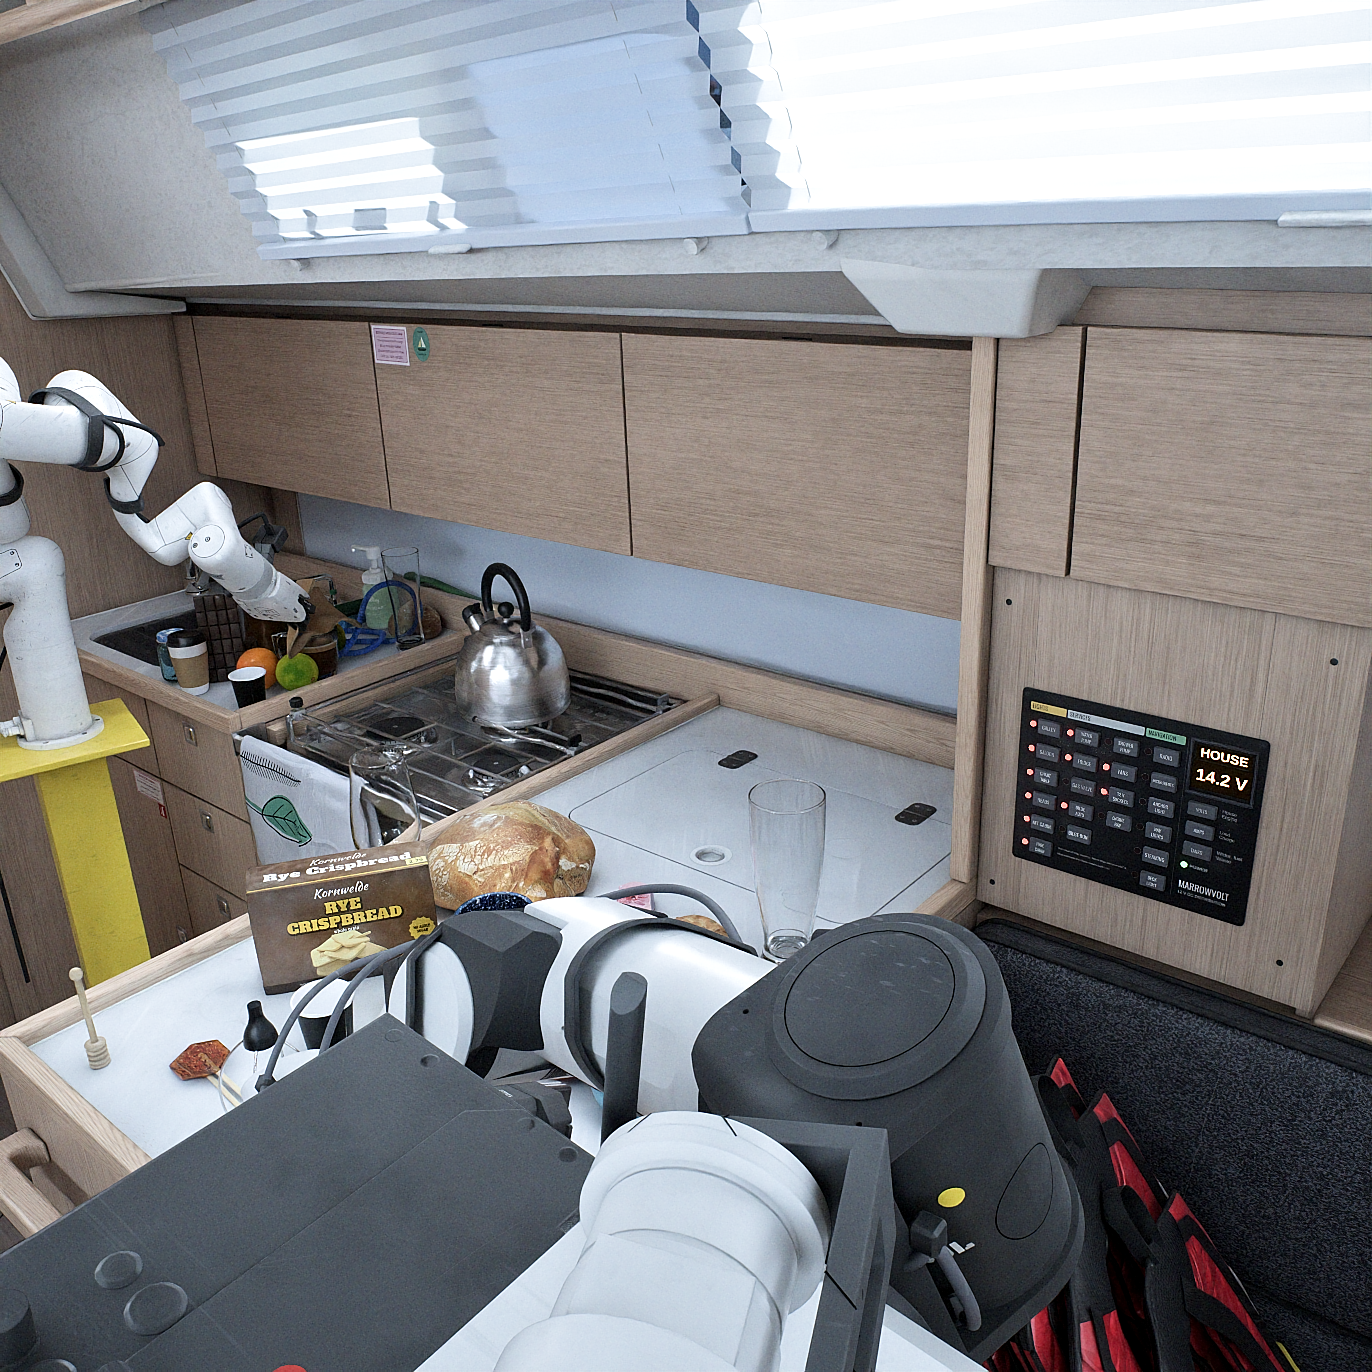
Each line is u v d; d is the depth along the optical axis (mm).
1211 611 1185
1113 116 920
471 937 644
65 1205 1236
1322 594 1098
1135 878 1319
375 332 2195
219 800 2147
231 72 1572
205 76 1614
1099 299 1181
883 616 1894
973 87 974
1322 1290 1229
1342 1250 1206
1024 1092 461
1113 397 1167
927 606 1630
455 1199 410
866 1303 296
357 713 2108
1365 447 1040
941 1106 421
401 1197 409
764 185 1171
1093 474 1202
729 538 1812
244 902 2206
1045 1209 477
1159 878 1296
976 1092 433
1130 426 1165
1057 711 1320
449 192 1450
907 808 1661
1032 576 1296
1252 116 863
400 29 1334
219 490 1894
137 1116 1141
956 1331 463
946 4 945
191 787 2205
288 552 2919
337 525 2764
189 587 2720
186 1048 1234
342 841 1844
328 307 2443
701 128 1164
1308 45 804
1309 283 1021
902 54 994
